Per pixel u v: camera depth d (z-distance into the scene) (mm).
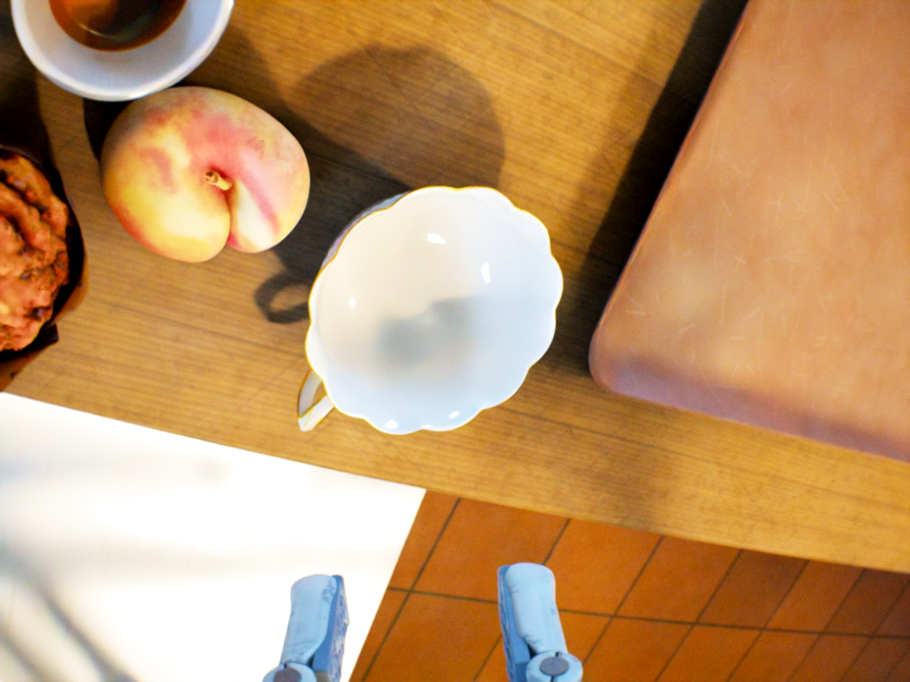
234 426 456
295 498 578
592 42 438
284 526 584
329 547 603
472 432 509
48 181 324
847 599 2412
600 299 502
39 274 313
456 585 1848
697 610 2167
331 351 424
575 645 2058
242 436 460
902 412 637
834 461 635
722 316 533
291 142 373
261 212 374
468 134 436
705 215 499
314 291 384
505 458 524
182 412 443
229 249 418
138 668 590
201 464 544
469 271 451
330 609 237
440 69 417
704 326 531
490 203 406
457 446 509
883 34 492
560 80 441
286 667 217
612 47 443
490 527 1814
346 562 613
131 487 534
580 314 502
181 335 426
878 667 2668
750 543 637
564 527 1885
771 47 469
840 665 2561
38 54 300
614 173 473
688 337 530
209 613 592
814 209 526
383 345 449
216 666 612
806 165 510
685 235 500
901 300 587
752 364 558
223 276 422
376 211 380
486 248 443
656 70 456
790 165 506
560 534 1889
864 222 545
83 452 513
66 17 323
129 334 417
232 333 435
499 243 438
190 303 422
